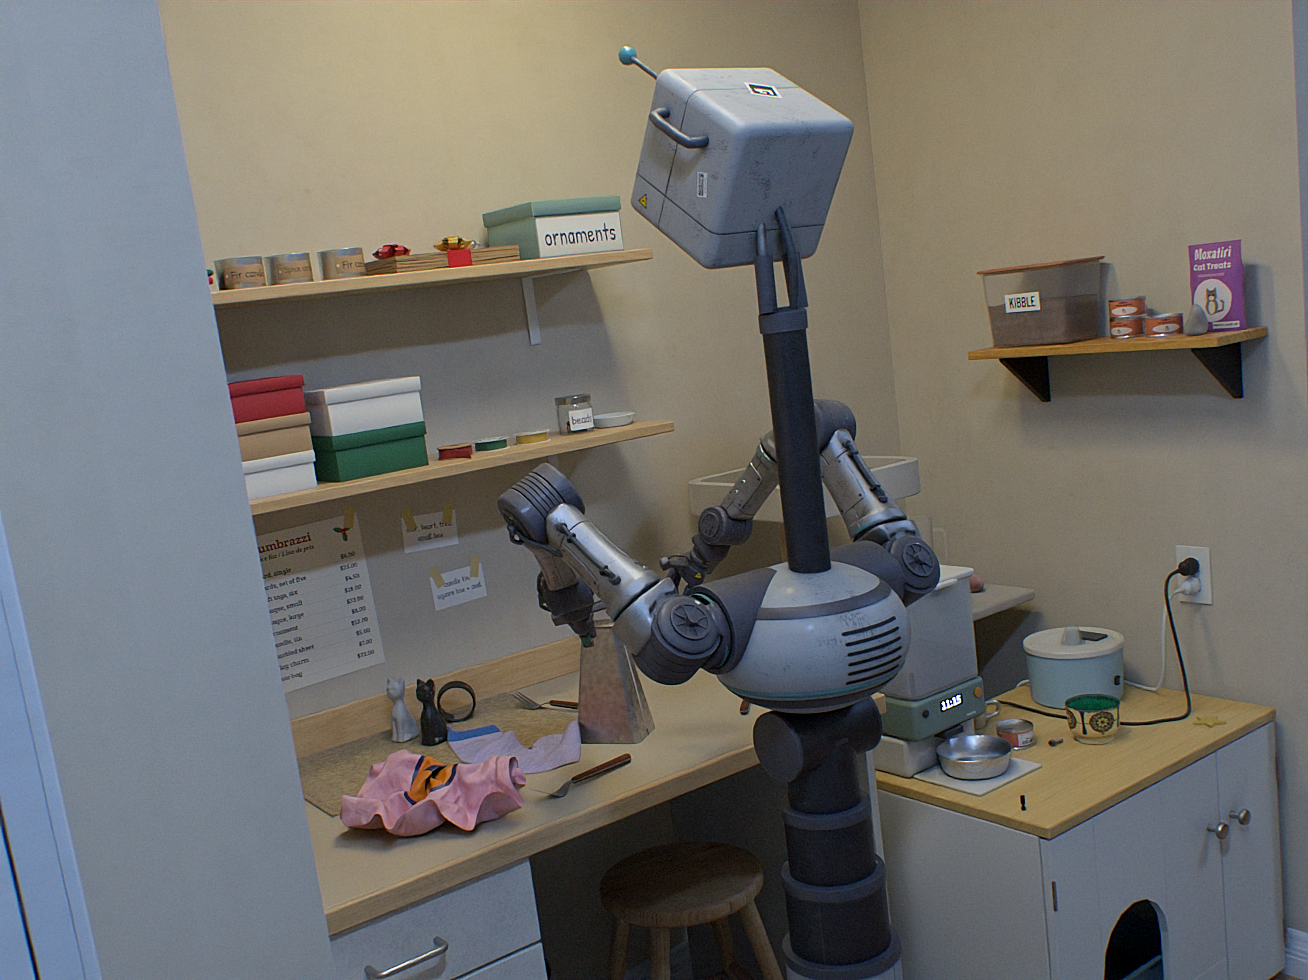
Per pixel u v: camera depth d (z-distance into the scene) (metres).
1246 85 2.316
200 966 1.228
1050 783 2.270
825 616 1.545
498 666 2.510
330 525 2.305
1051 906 2.129
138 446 1.165
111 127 1.134
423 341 2.389
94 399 1.140
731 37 2.760
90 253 1.131
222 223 2.162
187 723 1.206
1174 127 2.437
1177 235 2.476
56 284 1.116
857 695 1.575
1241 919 2.473
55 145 1.109
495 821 1.886
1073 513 2.790
